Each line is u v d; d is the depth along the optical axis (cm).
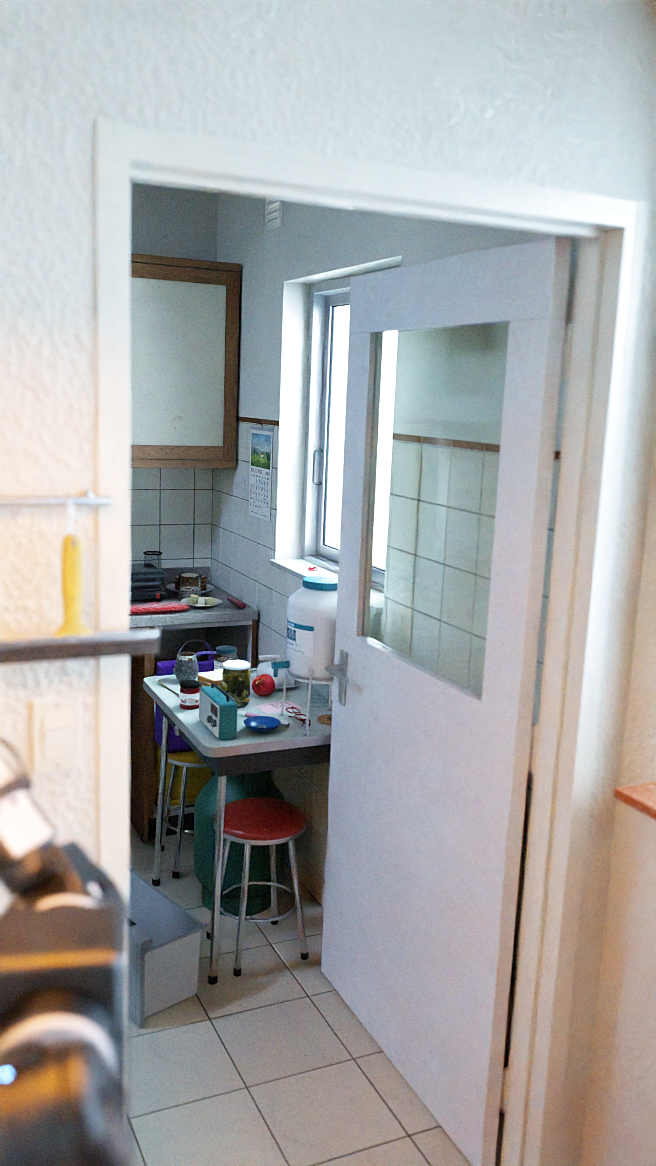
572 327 189.9
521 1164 217.3
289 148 148.4
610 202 173.4
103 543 148.1
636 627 194.9
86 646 144.0
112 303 142.0
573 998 207.8
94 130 137.1
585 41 165.9
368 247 289.6
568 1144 215.7
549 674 201.2
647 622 192.1
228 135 144.7
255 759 288.2
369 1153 231.4
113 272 141.3
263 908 337.0
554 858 202.4
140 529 420.4
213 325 384.3
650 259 179.9
